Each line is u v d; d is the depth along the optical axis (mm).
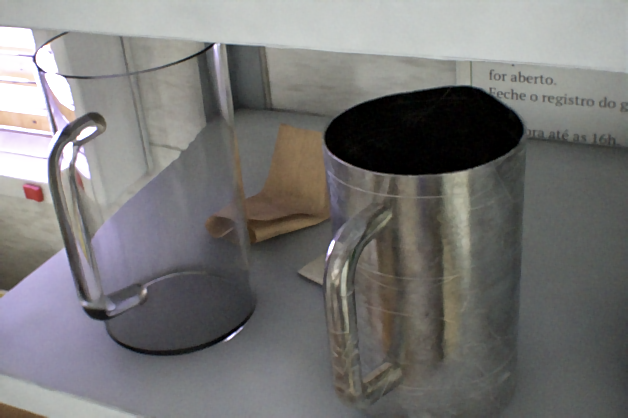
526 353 541
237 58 894
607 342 542
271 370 553
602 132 760
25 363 586
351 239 401
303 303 610
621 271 603
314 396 528
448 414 480
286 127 713
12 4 422
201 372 559
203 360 569
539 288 596
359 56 837
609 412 492
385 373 461
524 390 514
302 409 520
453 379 468
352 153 497
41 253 1197
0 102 939
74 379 566
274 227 674
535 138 790
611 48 304
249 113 901
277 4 356
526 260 626
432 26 330
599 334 549
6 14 426
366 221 410
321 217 702
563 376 520
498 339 469
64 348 595
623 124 748
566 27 308
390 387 461
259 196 731
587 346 541
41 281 670
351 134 492
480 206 422
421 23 331
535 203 691
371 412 503
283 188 729
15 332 617
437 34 331
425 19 330
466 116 502
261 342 578
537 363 533
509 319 471
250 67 892
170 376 558
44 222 1163
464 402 477
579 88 751
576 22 305
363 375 460
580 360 531
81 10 404
